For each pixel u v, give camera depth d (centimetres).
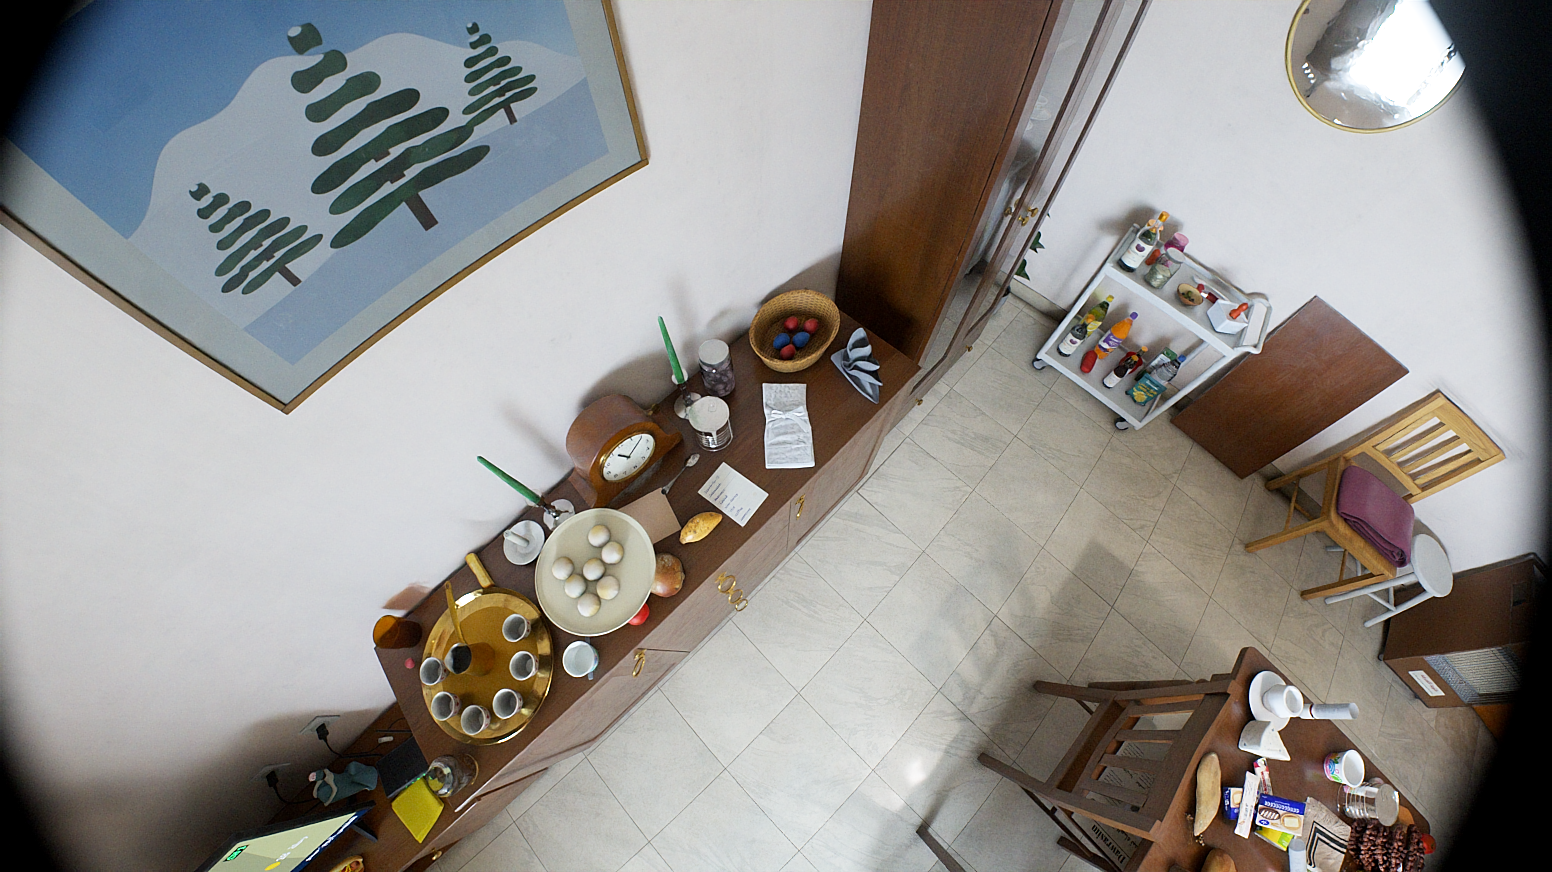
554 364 89.2
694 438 117.6
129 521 42.6
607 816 146.3
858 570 182.7
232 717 73.8
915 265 122.2
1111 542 178.7
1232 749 80.6
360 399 62.5
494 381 80.7
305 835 82.2
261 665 73.9
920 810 141.3
